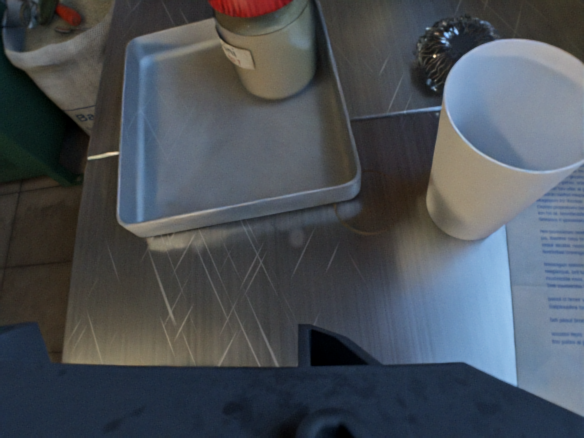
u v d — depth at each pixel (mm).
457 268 266
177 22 393
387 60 339
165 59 372
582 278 251
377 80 332
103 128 355
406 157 302
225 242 297
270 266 286
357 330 261
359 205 293
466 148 173
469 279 263
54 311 1245
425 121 312
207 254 296
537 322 245
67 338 286
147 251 303
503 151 257
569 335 239
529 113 220
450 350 248
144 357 273
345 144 307
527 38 328
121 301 291
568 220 266
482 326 250
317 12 345
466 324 252
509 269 261
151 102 354
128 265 301
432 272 268
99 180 334
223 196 308
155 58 373
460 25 304
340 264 279
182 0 405
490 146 261
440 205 247
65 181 1382
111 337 282
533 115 219
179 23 392
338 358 86
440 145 204
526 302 251
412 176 296
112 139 349
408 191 292
